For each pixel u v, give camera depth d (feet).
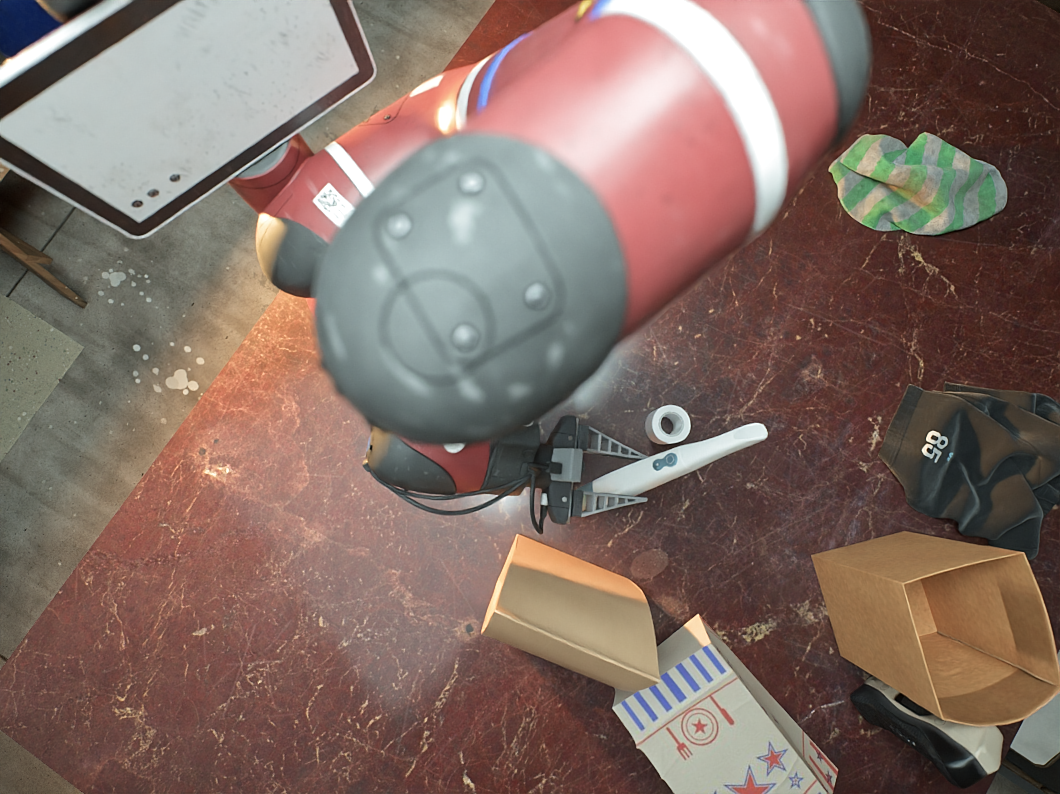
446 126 1.559
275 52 1.322
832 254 2.888
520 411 0.601
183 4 1.105
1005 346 2.829
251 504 2.719
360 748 2.578
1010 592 2.149
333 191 1.594
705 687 2.289
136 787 2.555
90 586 2.667
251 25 1.230
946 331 2.838
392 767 2.568
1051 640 2.012
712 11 0.553
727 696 2.287
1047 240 2.901
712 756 2.286
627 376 2.804
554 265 0.528
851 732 2.593
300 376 2.800
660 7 0.567
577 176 0.527
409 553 2.691
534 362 0.557
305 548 2.693
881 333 2.836
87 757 2.570
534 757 2.575
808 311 2.849
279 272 1.723
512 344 0.536
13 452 5.071
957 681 2.253
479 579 2.676
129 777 2.560
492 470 1.982
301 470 2.740
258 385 2.793
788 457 2.754
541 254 0.522
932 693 1.994
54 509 5.007
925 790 2.562
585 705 2.605
